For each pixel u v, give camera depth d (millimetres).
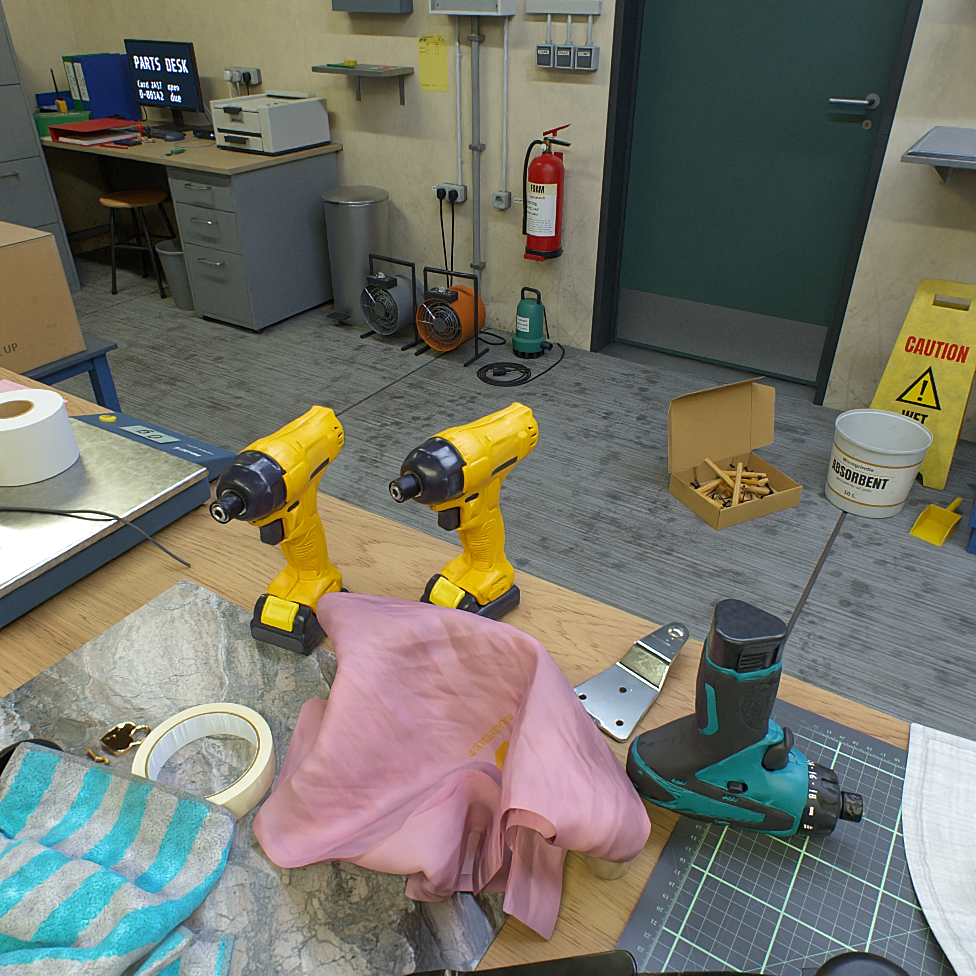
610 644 722
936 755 615
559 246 3315
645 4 2946
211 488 942
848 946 494
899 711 1825
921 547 2348
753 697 495
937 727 1786
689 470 2588
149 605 765
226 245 3557
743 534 2403
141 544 849
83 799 572
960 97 2450
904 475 2380
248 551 839
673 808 553
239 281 3619
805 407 3110
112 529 788
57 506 809
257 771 576
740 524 2447
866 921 507
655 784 547
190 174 3475
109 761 613
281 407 3112
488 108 3309
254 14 3731
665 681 684
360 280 3715
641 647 687
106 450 904
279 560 826
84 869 496
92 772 580
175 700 665
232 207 3427
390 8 3246
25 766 563
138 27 4165
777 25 2751
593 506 2531
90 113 4064
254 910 515
